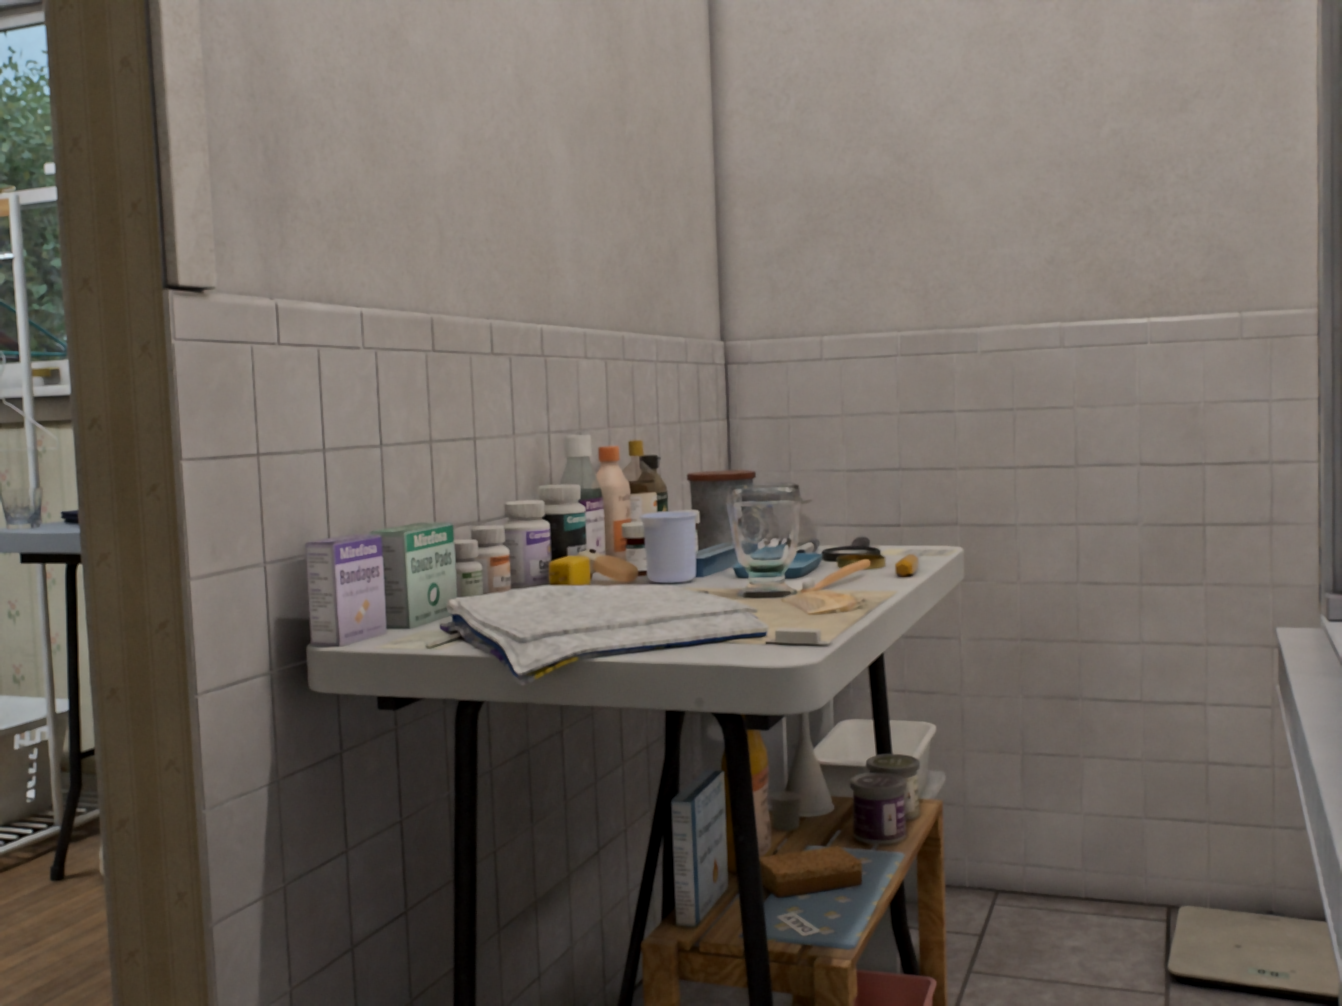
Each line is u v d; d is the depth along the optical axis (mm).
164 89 1204
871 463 2614
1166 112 2381
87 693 3387
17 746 3308
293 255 1399
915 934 2395
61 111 1243
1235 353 2363
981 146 2501
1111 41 2405
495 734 1779
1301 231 2319
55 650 3414
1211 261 2374
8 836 2987
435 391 1646
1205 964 2168
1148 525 2440
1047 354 2478
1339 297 913
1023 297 2495
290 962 1365
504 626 1277
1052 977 2199
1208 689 2423
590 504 1863
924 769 2418
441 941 1643
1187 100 2367
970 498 2550
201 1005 1267
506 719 1808
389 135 1573
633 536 1786
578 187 2069
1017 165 2480
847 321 2618
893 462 2598
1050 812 2543
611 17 2199
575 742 2014
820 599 1467
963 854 2610
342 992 1449
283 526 1363
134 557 1254
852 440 2624
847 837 1725
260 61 1352
